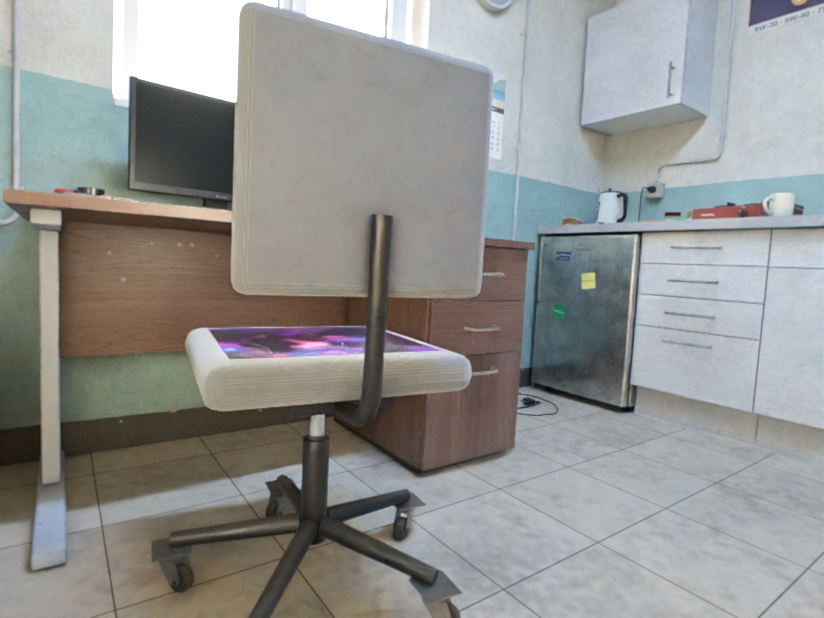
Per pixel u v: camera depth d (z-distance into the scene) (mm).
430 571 864
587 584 1023
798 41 2201
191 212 1021
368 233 707
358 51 676
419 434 1493
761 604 981
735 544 1205
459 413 1548
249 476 1454
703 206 2540
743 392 1901
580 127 2840
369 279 703
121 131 1527
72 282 1356
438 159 750
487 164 796
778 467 1727
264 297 1678
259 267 641
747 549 1184
